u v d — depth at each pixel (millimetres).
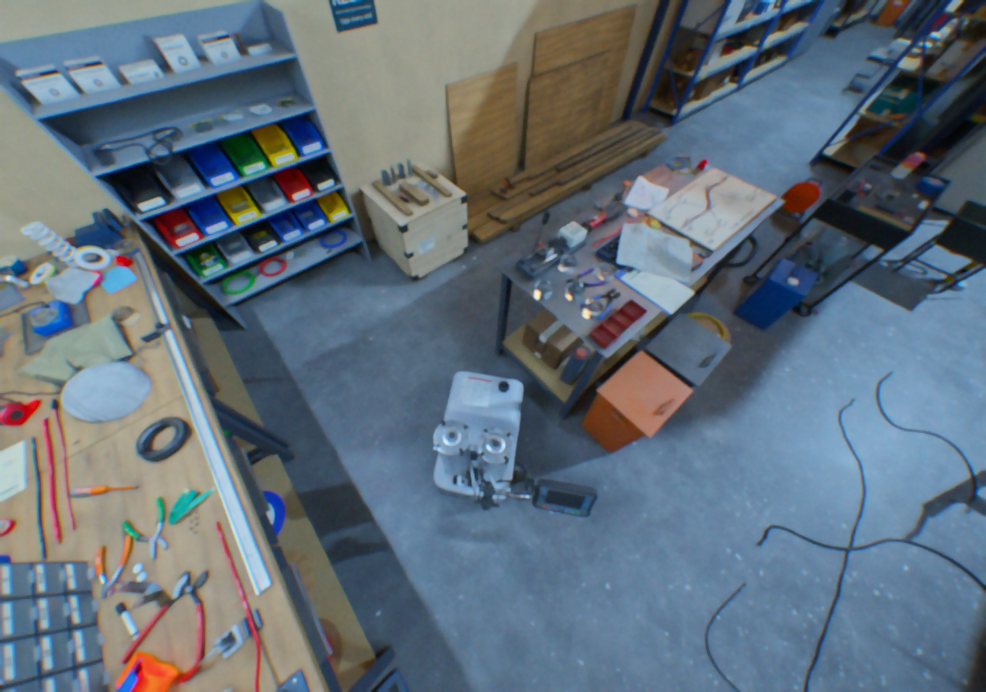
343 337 2603
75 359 1440
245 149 2091
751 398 2330
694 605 1701
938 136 3667
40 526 1102
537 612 1684
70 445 1255
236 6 1714
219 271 2237
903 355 2528
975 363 2491
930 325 2684
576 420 2239
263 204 2138
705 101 4679
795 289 2330
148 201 1774
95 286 1697
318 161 2397
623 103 4463
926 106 3194
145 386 1372
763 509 1945
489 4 2542
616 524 1901
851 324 2687
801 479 2037
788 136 4376
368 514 1925
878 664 1582
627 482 2025
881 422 2237
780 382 2399
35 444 1251
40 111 1384
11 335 1530
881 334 2634
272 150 2153
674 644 1619
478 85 2905
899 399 2329
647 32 3868
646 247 1842
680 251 1782
